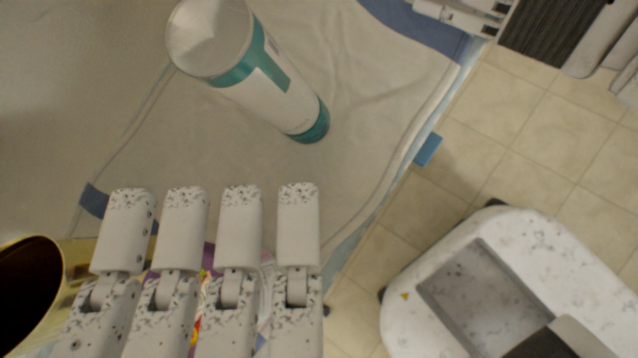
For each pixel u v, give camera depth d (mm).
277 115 279
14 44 379
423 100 370
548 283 753
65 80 446
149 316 96
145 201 118
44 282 396
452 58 367
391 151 374
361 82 391
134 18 478
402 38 384
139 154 461
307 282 106
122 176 465
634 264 1025
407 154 372
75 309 98
